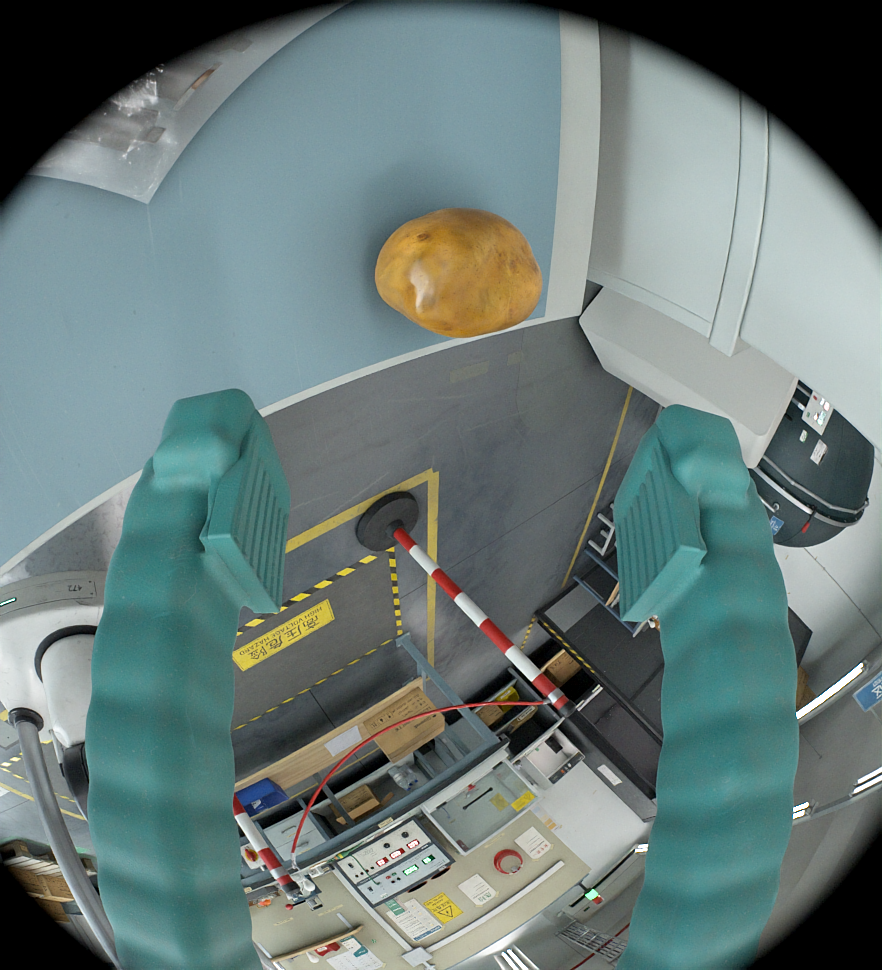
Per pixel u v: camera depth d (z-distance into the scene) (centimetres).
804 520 187.4
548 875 196.2
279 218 15.5
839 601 287.3
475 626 296.9
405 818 187.3
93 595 49.4
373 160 15.6
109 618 7.5
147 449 19.0
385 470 149.7
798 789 220.6
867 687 128.4
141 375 16.4
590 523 315.9
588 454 241.1
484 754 192.1
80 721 40.8
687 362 130.5
